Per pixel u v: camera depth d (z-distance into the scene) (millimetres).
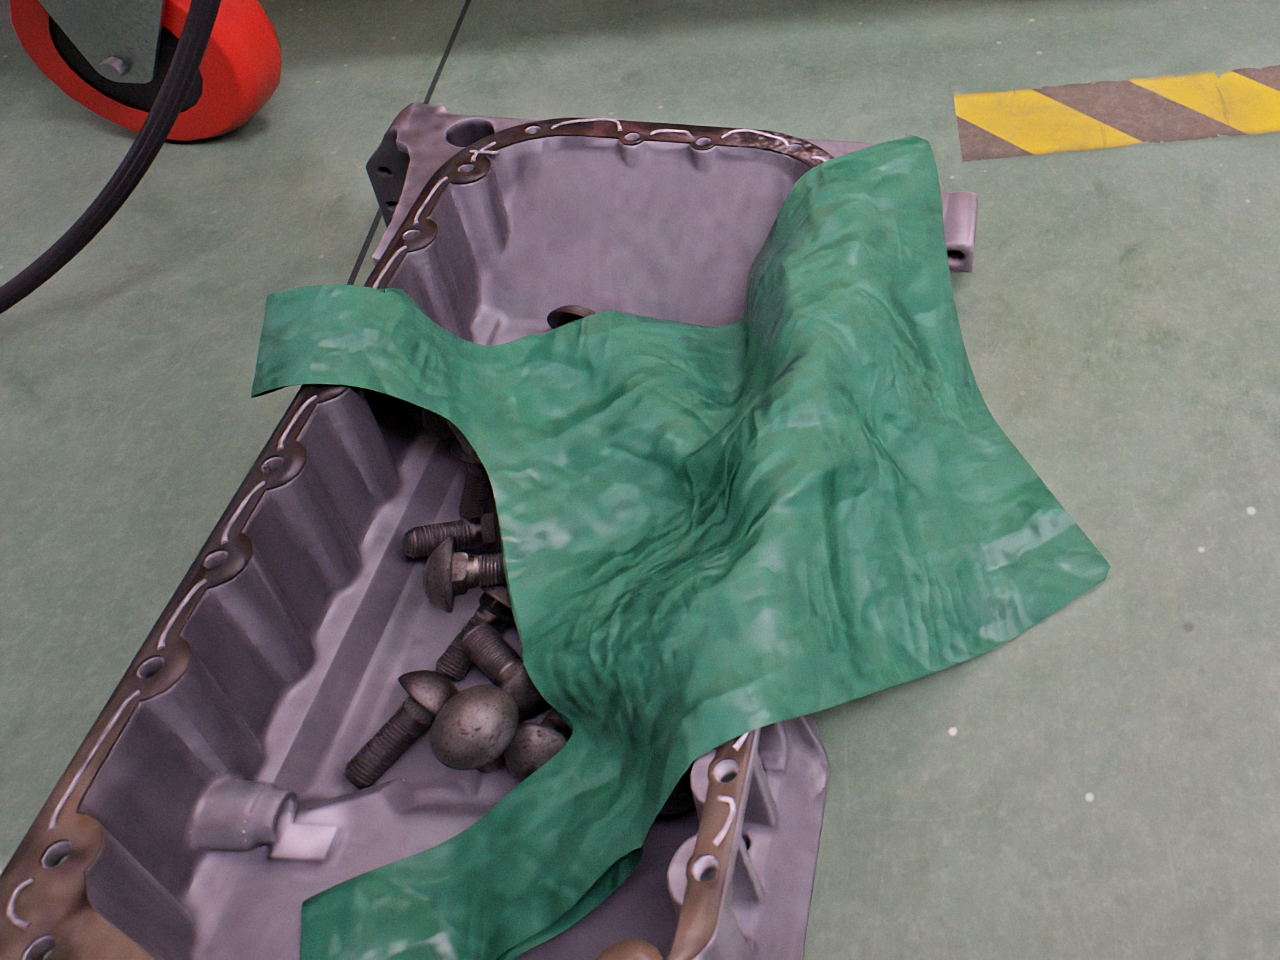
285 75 895
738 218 676
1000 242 757
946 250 679
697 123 850
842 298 587
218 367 681
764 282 617
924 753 517
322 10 962
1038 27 941
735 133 677
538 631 512
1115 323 705
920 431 596
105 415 656
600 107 864
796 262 608
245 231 767
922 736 523
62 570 585
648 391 586
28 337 699
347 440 538
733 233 676
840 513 523
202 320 709
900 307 623
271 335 538
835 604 492
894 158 671
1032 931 466
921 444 593
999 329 702
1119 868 483
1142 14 954
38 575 583
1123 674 544
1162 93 872
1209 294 723
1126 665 547
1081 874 481
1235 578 580
